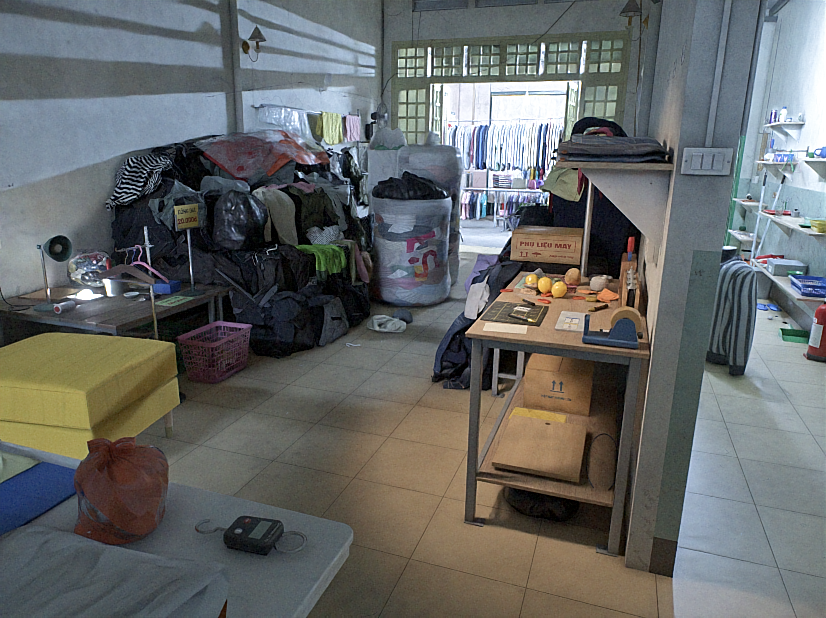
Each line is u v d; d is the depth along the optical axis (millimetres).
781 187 5814
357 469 2584
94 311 3337
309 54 6658
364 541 2110
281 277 3998
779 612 1813
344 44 7428
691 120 1623
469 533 2164
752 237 6622
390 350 4130
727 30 1538
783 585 1928
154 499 946
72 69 3874
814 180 4913
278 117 6197
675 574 1970
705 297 1717
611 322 1898
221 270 3983
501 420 2663
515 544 2107
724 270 3834
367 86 8193
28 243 3705
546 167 9933
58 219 3886
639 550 1970
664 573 1959
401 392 3416
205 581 715
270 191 4682
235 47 5362
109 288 3666
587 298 2472
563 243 3212
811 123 5157
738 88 1568
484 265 3616
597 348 1888
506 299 2489
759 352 4219
